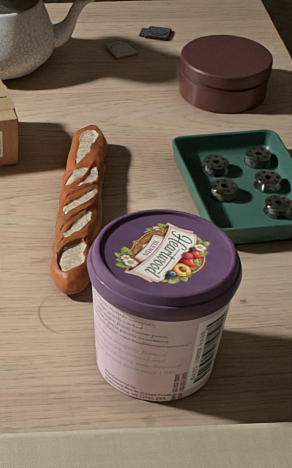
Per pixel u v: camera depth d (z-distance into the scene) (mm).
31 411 813
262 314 894
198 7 1347
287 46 2130
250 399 819
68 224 954
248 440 761
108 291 762
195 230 805
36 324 889
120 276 764
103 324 796
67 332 881
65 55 1253
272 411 809
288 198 998
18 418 807
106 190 1038
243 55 1152
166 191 1035
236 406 813
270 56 1149
